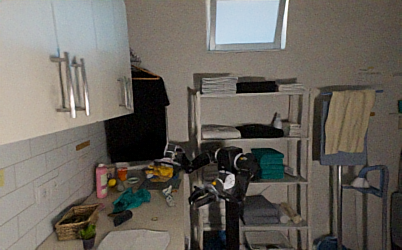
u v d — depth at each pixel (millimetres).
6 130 485
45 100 609
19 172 1021
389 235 2445
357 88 2268
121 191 1722
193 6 2118
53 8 677
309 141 1921
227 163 1428
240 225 2006
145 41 2131
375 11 2199
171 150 1364
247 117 2253
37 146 1133
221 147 1587
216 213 1993
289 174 2085
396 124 2324
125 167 1983
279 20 2158
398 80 2278
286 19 2175
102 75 1019
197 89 2200
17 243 1020
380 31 2221
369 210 2410
